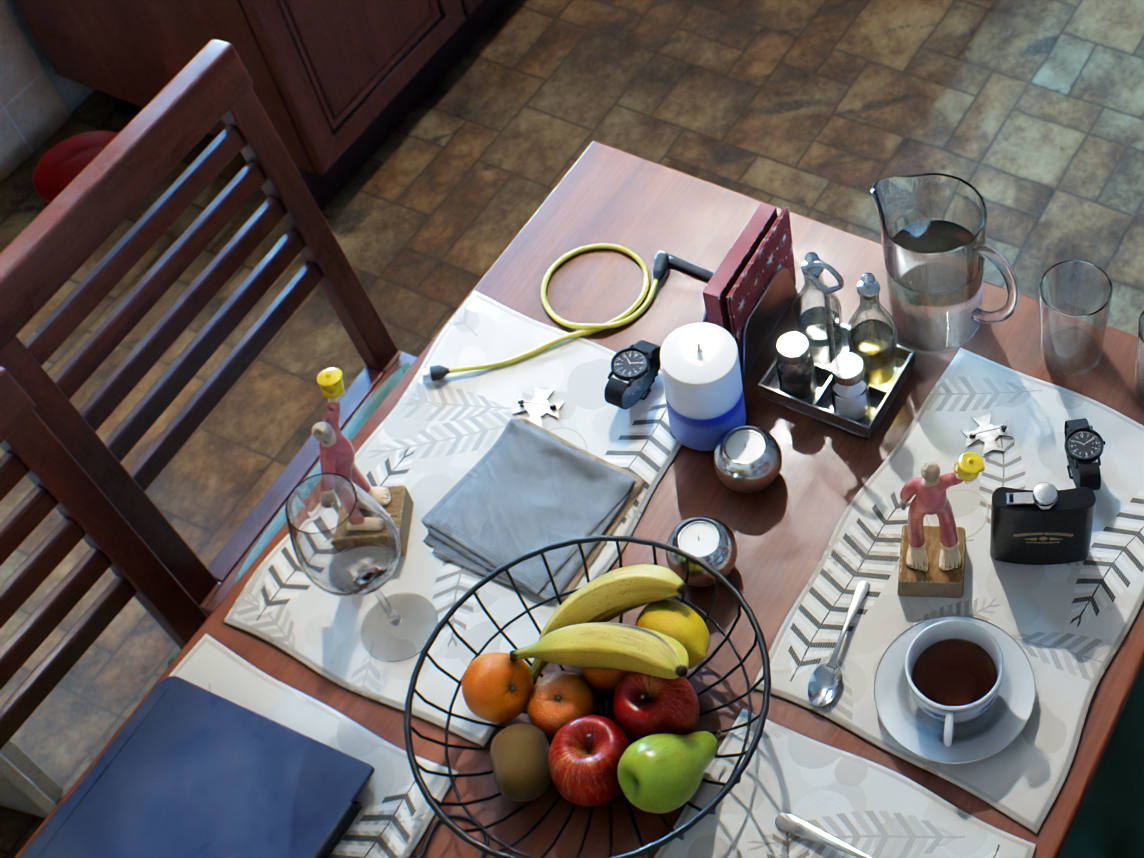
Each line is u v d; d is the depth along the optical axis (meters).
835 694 1.558
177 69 2.733
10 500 2.553
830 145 2.972
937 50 3.108
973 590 1.628
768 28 3.141
